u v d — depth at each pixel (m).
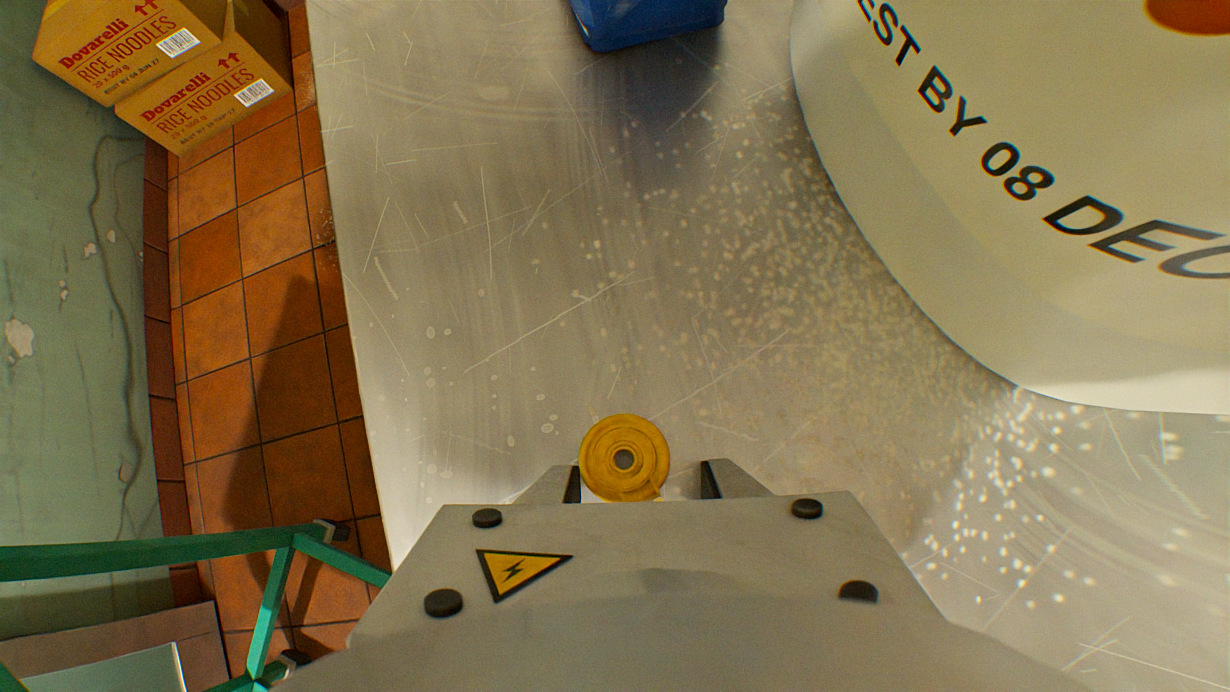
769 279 0.171
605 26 0.180
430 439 0.200
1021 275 0.097
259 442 1.271
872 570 0.073
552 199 0.198
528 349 0.194
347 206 0.226
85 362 1.108
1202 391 0.101
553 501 0.145
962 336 0.137
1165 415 0.123
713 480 0.146
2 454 0.860
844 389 0.158
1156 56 0.062
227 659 1.227
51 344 1.026
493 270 0.202
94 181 1.219
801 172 0.171
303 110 1.380
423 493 0.198
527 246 0.199
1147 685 0.118
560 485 0.156
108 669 0.913
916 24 0.086
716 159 0.181
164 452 1.281
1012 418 0.136
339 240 0.224
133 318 1.279
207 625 1.195
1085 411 0.129
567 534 0.104
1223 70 0.060
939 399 0.146
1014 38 0.071
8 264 0.945
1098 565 0.123
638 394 0.180
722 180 0.180
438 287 0.208
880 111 0.113
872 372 0.156
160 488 1.238
